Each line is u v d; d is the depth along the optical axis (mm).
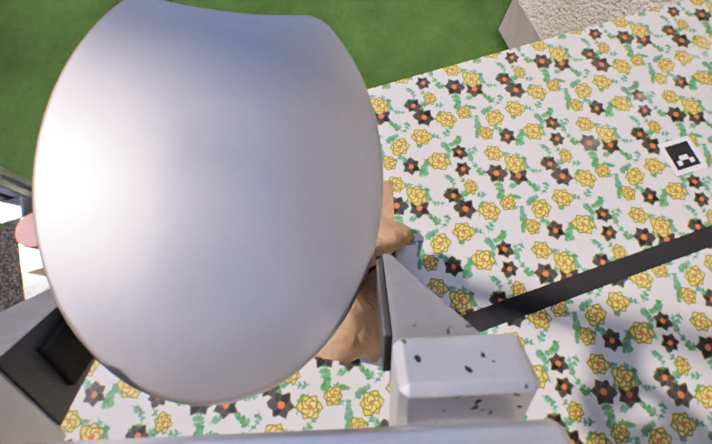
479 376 60
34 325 77
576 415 413
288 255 90
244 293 86
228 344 84
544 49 557
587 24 1143
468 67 543
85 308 81
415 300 82
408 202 480
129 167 86
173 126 89
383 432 52
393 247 424
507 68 545
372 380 417
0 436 68
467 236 469
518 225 475
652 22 578
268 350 86
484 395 60
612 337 438
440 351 65
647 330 442
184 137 89
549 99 532
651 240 475
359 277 96
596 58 555
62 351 81
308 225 92
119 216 84
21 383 73
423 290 86
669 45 566
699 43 569
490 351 64
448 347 65
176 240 84
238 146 91
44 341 78
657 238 476
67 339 83
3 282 1201
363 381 416
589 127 520
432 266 457
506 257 463
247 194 89
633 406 417
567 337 437
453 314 78
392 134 508
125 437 393
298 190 93
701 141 519
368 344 391
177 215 85
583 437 407
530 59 551
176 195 86
